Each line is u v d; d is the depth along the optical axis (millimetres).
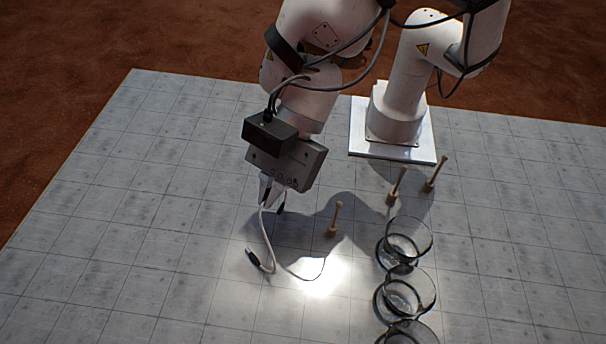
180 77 934
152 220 665
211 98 889
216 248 637
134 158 756
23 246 620
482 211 717
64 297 570
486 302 601
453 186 754
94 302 568
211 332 549
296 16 435
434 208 716
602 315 597
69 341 531
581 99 2242
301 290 597
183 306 571
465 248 663
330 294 596
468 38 483
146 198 695
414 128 777
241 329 554
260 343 543
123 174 728
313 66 481
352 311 580
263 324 560
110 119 824
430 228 686
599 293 621
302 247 647
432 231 682
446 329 570
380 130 790
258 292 591
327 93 492
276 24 459
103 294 576
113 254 620
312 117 504
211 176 737
